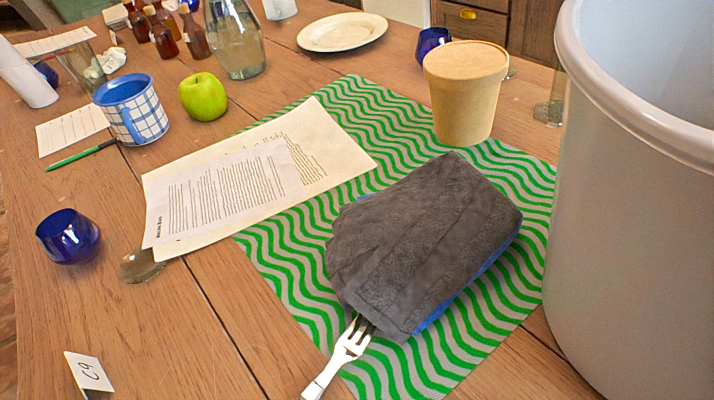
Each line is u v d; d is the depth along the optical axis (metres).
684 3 0.274
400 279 0.354
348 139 0.581
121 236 0.514
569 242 0.250
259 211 0.503
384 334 0.363
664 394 0.235
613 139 0.173
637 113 0.144
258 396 0.342
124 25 1.172
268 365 0.360
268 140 0.612
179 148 0.640
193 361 0.374
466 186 0.381
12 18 4.493
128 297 0.440
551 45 1.698
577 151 0.211
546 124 0.536
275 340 0.377
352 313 0.383
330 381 0.335
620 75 0.297
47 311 0.444
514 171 0.482
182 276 0.450
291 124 0.633
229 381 0.355
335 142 0.581
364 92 0.668
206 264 0.457
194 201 0.537
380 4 2.382
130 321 0.417
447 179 0.390
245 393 0.345
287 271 0.430
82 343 0.406
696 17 0.280
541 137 0.519
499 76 0.454
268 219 0.492
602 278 0.222
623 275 0.203
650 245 0.177
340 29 0.862
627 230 0.186
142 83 0.665
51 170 0.659
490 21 1.871
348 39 0.818
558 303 0.297
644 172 0.162
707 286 0.165
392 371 0.338
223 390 0.350
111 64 0.936
